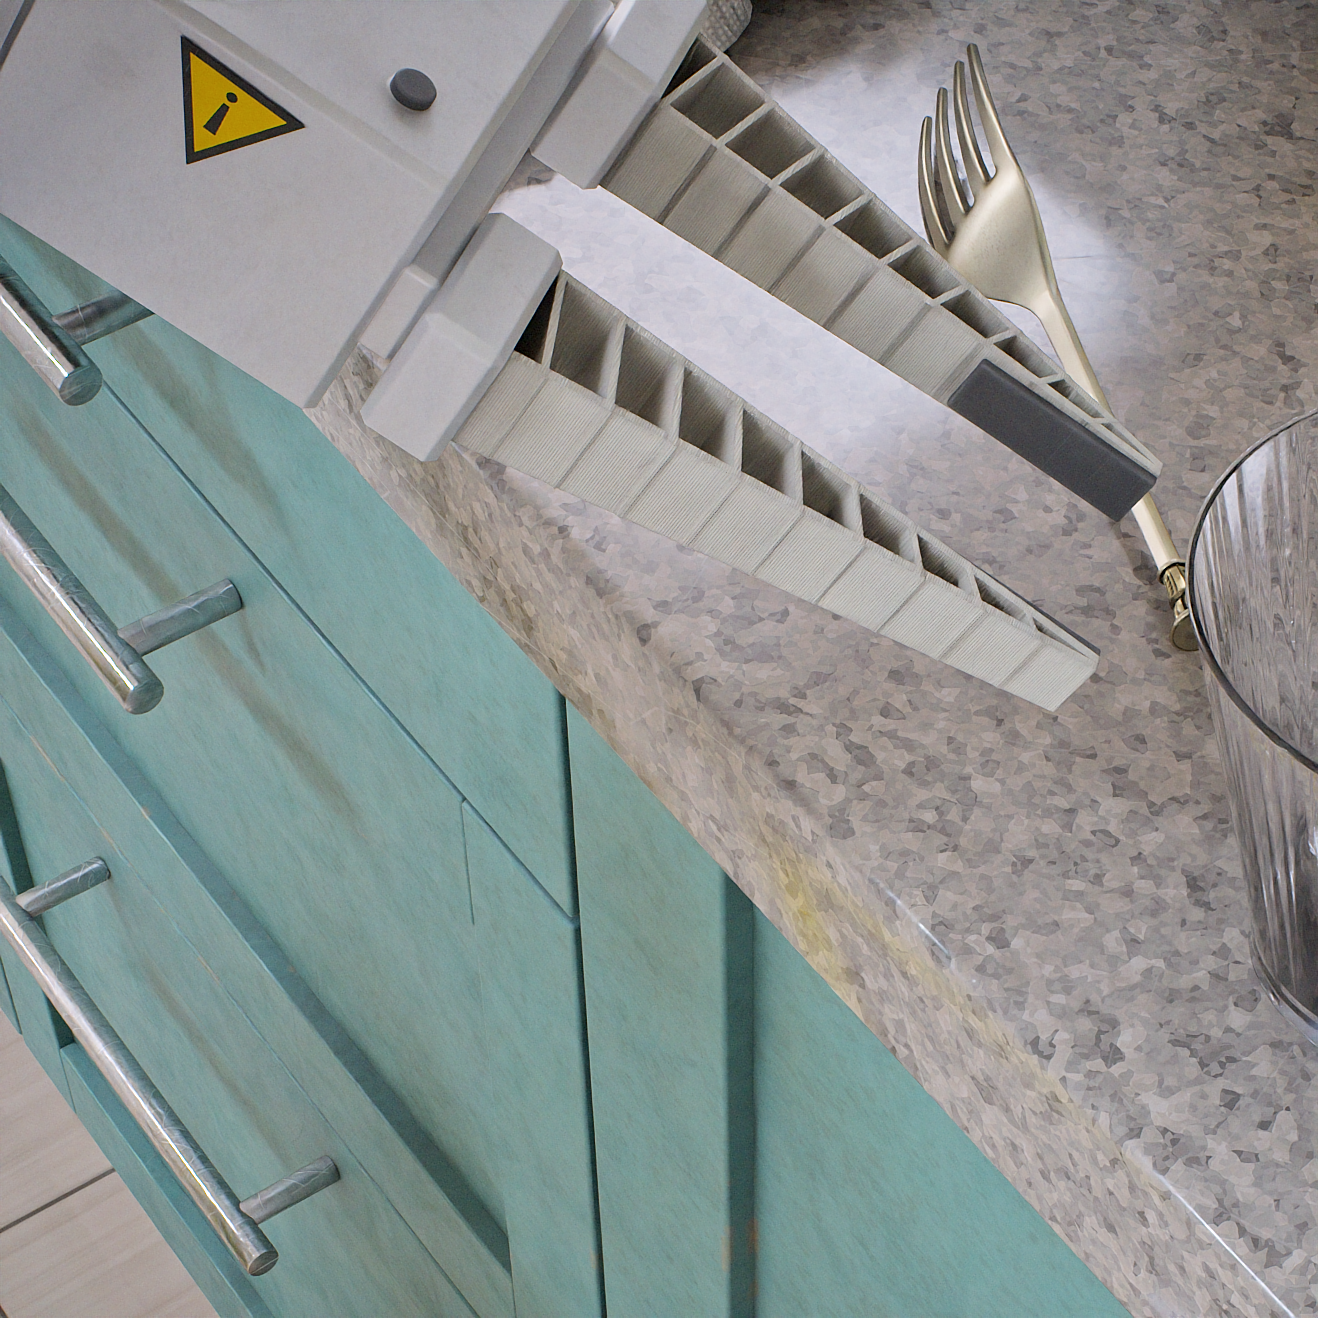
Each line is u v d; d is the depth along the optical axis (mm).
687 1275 836
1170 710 553
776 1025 728
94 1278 1540
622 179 482
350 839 935
